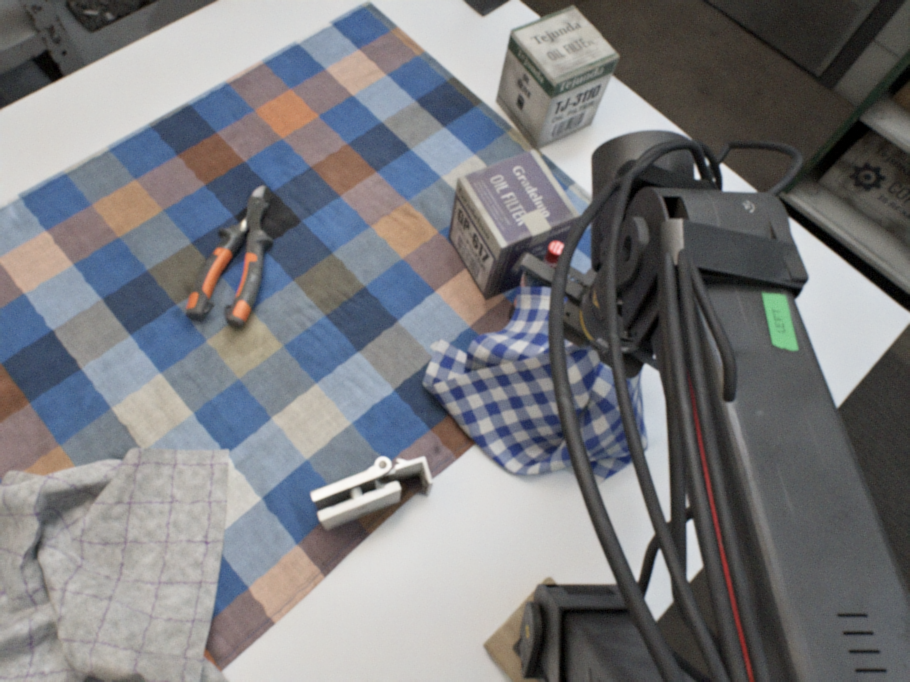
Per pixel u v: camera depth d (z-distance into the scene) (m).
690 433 0.222
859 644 0.204
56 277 0.717
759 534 0.223
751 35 2.273
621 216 0.306
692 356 0.238
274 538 0.625
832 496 0.231
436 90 0.871
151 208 0.762
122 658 0.523
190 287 0.725
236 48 0.873
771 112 2.133
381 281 0.747
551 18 0.780
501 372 0.623
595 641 0.400
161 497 0.623
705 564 0.201
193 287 0.698
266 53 0.874
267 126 0.824
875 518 0.228
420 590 0.618
